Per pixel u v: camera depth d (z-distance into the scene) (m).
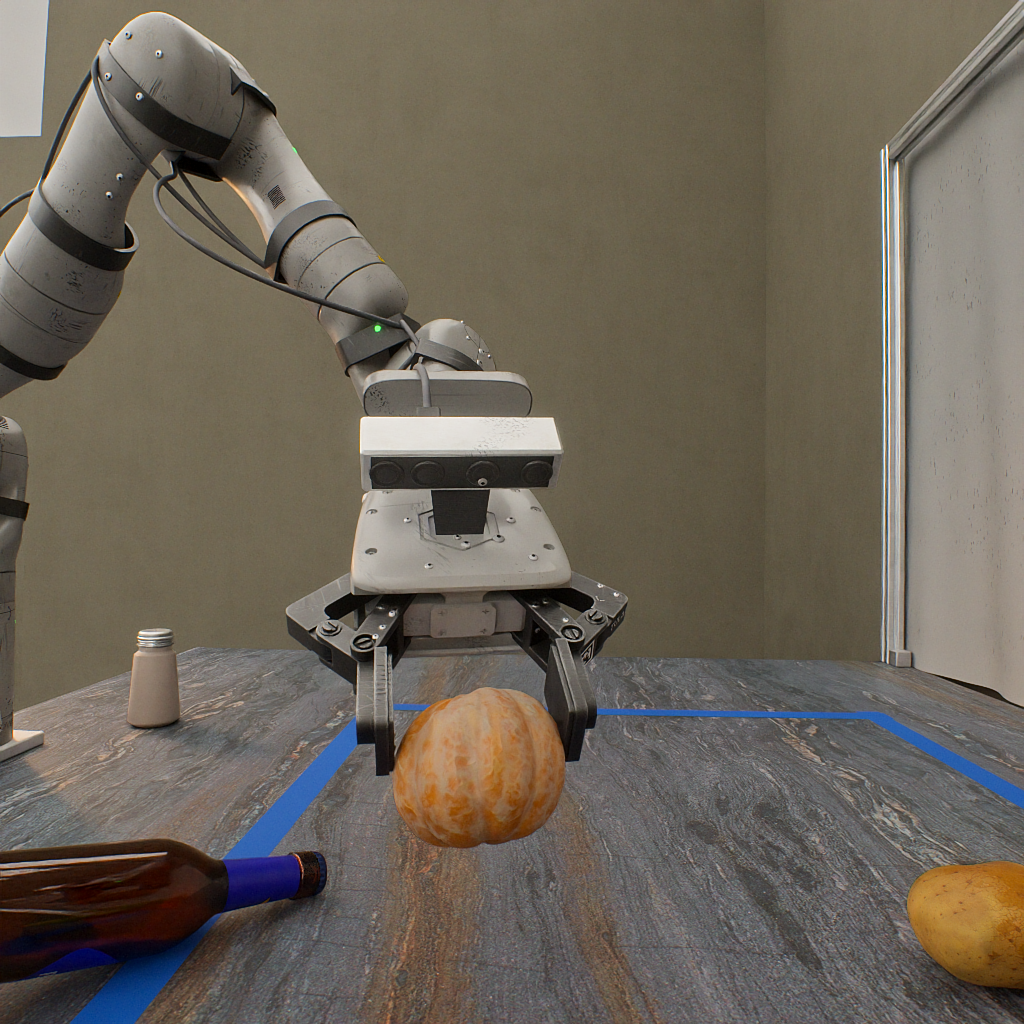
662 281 2.287
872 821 0.589
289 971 0.380
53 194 0.570
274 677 1.112
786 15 2.103
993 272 1.067
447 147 2.302
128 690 1.005
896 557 1.302
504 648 0.343
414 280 2.295
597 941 0.414
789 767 0.725
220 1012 0.345
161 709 0.827
